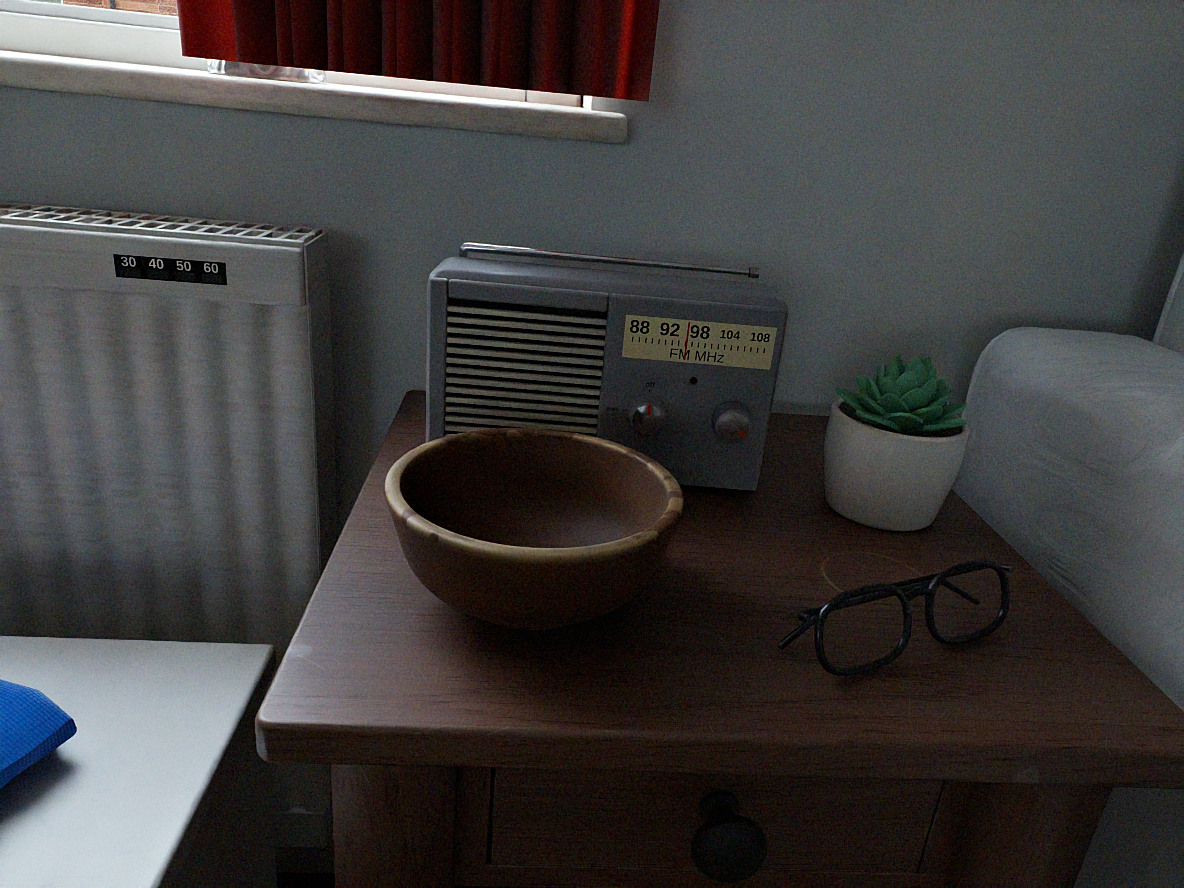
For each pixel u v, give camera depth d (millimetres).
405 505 368
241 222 651
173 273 600
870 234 717
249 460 658
